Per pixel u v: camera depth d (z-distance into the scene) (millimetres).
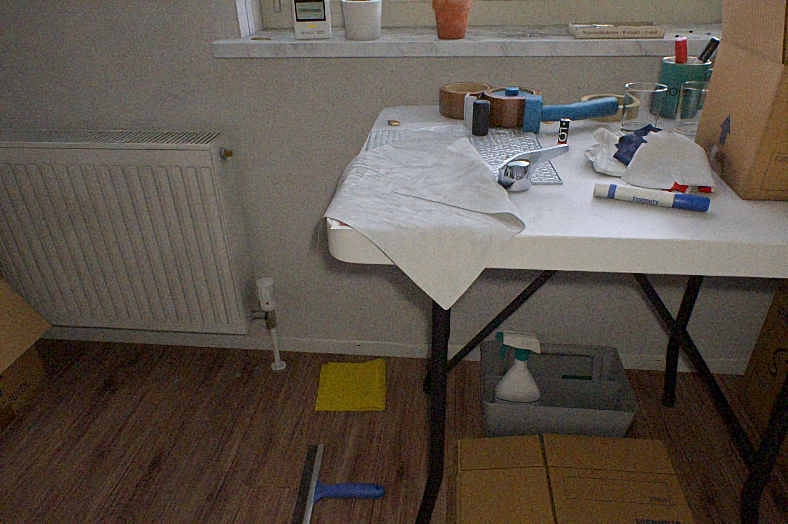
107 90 1266
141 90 1258
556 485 1106
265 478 1215
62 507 1163
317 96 1222
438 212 673
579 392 1330
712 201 690
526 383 1240
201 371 1528
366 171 794
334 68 1187
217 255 1303
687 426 1318
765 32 640
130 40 1203
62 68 1251
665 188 704
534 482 1119
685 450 1256
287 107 1241
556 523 1068
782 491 1158
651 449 1179
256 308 1471
